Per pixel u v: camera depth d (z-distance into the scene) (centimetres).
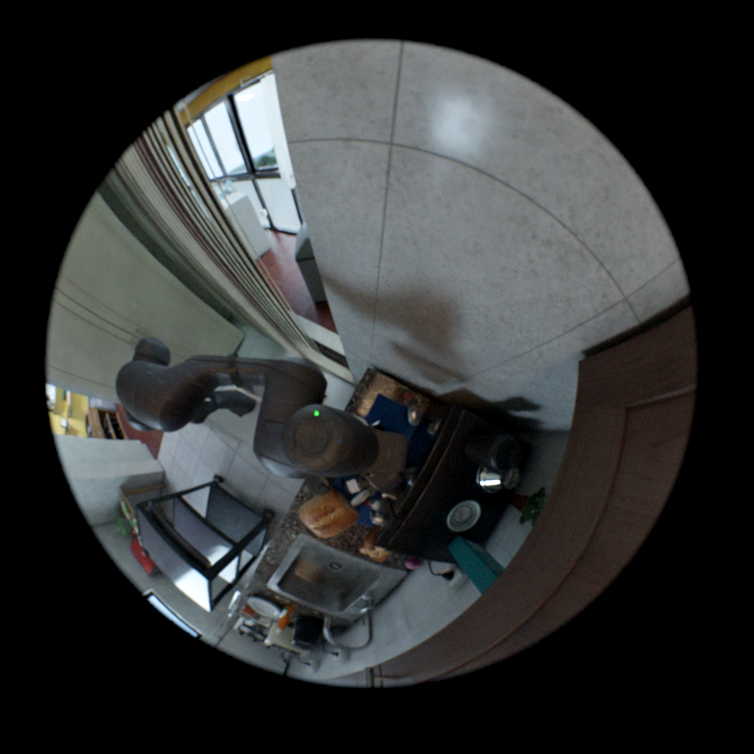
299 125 7.7
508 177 7.2
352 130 8.0
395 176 11.7
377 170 11.7
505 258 13.9
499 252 13.8
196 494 122.9
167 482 119.4
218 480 123.6
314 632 25.7
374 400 71.4
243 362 25.6
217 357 24.2
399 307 31.7
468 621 5.3
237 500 114.6
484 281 17.9
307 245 112.6
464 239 14.8
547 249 10.1
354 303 38.0
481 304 21.2
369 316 40.1
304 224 118.1
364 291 32.3
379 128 7.4
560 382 22.8
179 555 29.3
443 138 6.7
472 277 18.4
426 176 10.6
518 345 23.1
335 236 22.5
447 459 42.3
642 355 5.4
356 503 57.1
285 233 213.8
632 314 6.5
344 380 164.8
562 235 8.1
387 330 42.0
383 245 20.8
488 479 37.6
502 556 27.0
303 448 17.2
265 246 196.5
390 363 62.3
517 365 27.1
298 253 118.0
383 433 30.4
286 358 27.4
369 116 6.4
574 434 12.1
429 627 18.3
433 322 30.5
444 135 6.5
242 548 67.0
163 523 39.6
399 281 25.7
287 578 52.9
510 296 17.4
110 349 38.7
